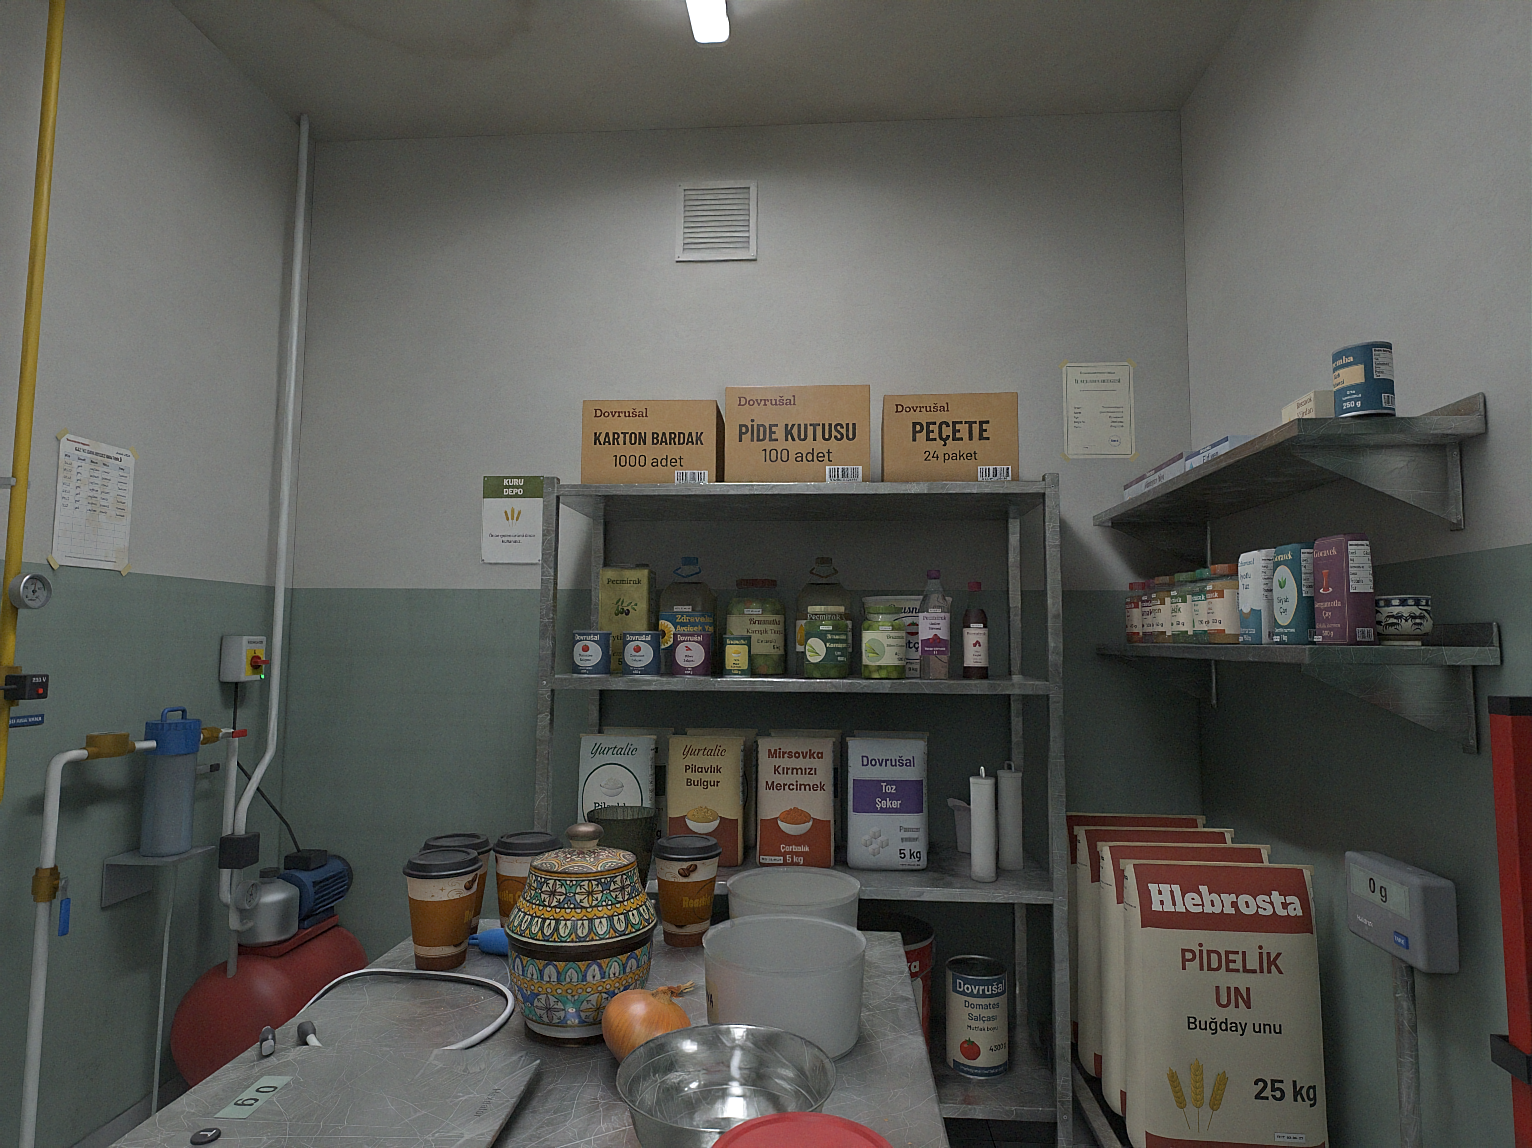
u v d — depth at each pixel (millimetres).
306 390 2869
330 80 2615
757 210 2805
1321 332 1937
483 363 2831
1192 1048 1825
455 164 2896
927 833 2449
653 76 2586
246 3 2300
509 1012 834
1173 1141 1814
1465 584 1494
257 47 2471
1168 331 2676
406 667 2766
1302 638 1615
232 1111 634
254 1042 2155
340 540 2818
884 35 2404
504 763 2718
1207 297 2528
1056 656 2121
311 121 2823
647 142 2852
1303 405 1591
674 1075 673
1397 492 1517
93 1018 2061
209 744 2443
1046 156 2749
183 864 2346
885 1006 870
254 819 2634
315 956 2385
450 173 2895
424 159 2906
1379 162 1731
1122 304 2693
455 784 2724
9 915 1851
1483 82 1454
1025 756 2603
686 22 2359
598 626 2506
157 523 2255
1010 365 2703
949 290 2737
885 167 2785
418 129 2863
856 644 2667
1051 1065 2455
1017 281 2723
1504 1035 1312
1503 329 1410
